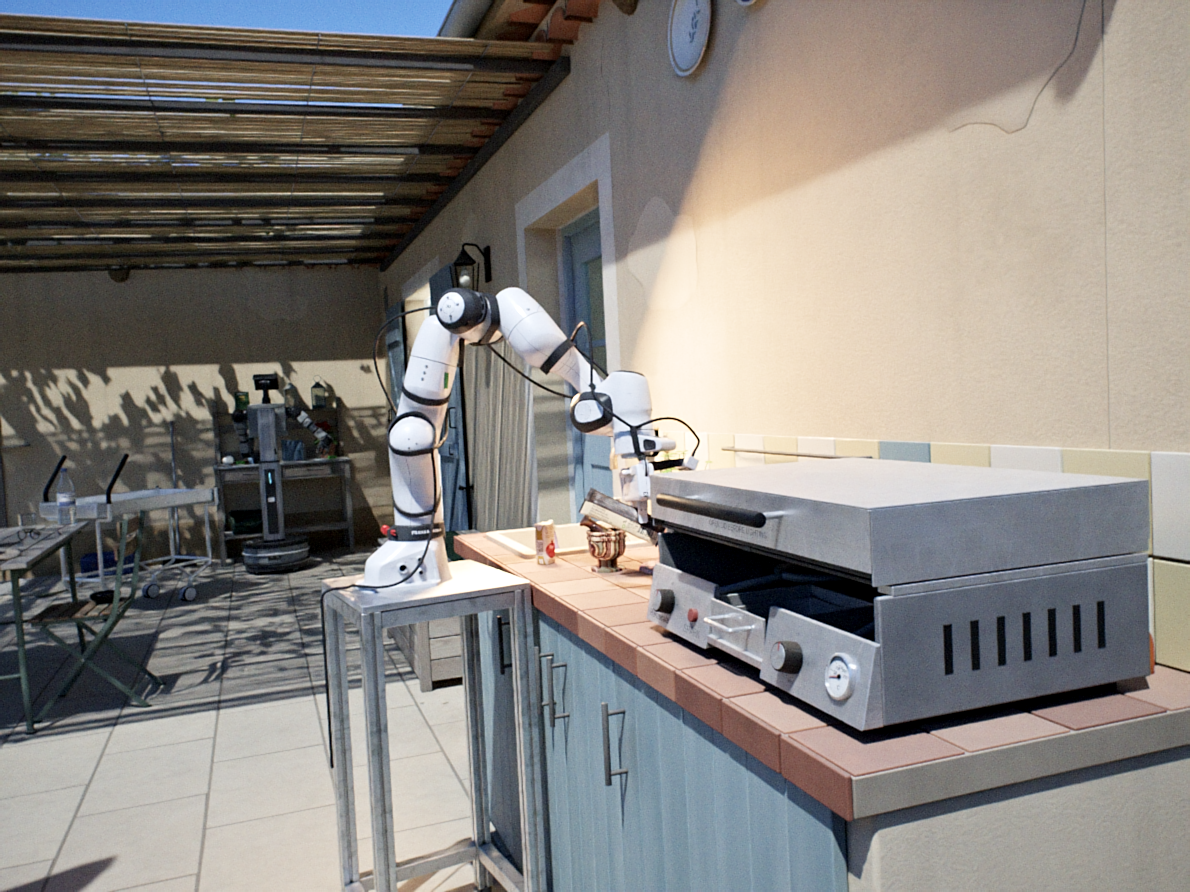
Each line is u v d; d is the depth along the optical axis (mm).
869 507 1108
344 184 5556
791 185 2210
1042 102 1517
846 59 1985
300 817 3079
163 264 7817
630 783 1721
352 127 4443
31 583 7860
